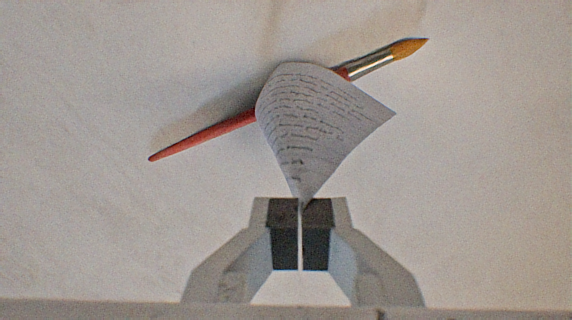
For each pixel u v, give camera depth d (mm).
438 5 202
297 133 131
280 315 55
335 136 126
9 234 283
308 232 89
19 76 227
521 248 275
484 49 211
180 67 221
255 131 239
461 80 220
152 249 285
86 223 276
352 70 208
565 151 238
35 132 243
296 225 89
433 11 203
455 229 268
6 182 262
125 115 236
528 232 268
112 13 209
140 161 251
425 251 278
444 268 285
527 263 281
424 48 212
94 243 284
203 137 233
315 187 101
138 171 254
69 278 302
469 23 205
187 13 207
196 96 229
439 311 55
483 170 246
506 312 55
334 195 258
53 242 285
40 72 225
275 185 256
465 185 252
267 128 167
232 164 250
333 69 219
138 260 291
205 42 214
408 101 227
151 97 230
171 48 216
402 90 224
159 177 256
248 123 228
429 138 237
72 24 212
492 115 229
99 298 311
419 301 65
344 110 150
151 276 298
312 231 88
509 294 296
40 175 258
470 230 269
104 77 225
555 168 244
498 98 224
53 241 285
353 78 211
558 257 277
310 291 300
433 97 225
